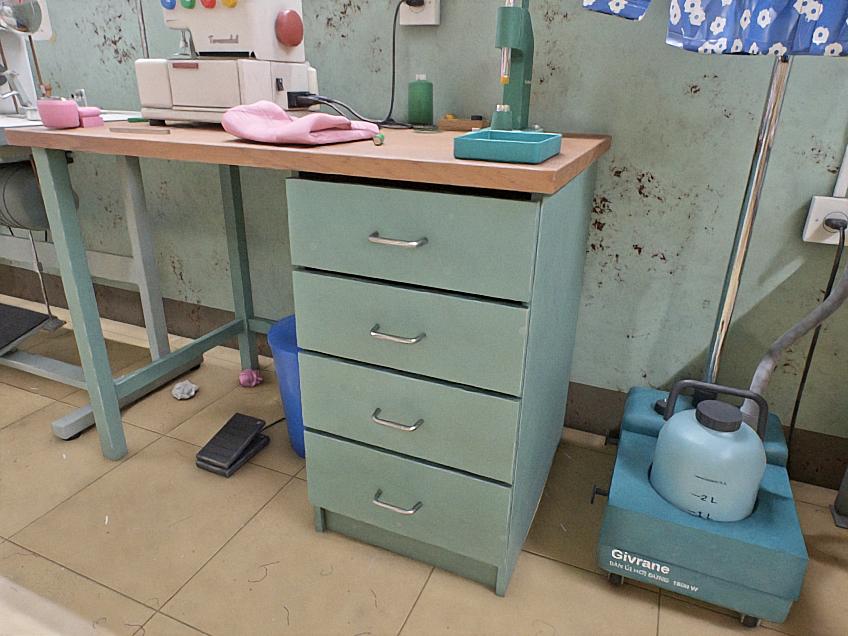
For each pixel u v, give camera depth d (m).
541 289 0.856
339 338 0.949
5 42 1.365
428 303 0.858
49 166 1.105
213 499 1.251
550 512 1.235
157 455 1.392
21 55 1.403
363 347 0.936
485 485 0.934
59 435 1.425
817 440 1.299
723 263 1.250
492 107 1.331
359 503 1.065
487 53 1.294
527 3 0.973
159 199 1.844
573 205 1.008
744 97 1.131
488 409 0.881
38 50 1.830
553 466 1.384
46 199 1.138
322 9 1.411
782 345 1.087
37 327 1.762
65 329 2.064
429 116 1.282
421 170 0.771
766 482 1.015
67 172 1.139
